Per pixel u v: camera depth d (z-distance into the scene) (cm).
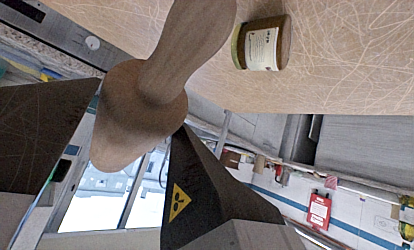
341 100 38.7
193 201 6.0
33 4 49.0
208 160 7.1
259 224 5.3
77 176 117.6
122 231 123.7
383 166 108.2
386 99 33.6
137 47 44.8
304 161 166.6
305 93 40.6
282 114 151.6
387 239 134.1
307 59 29.5
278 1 21.3
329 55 27.1
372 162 112.1
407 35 20.8
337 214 158.1
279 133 150.4
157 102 7.0
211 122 97.9
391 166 105.9
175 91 6.5
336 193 163.3
